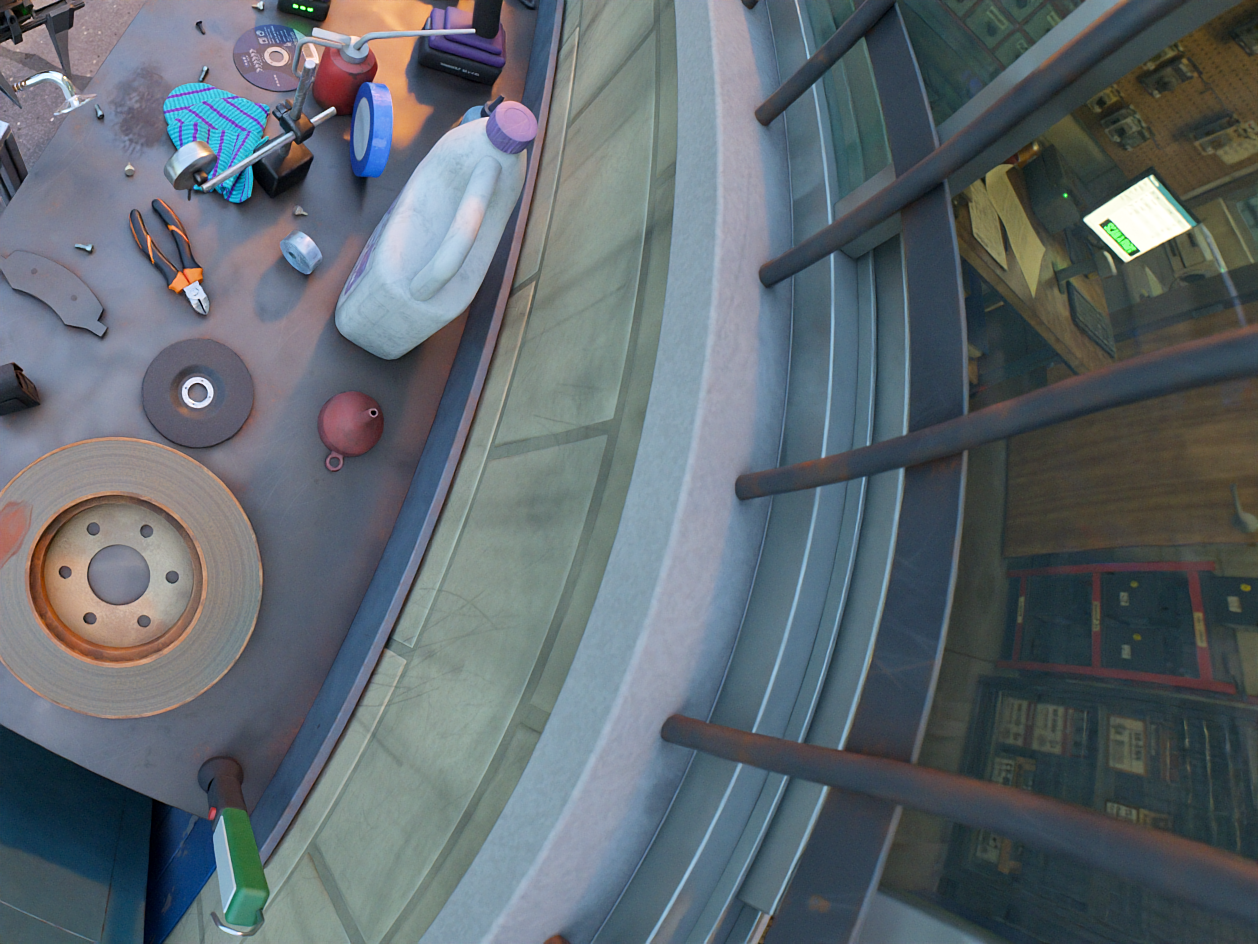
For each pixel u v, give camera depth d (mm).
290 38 938
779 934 61
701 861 125
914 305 160
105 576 636
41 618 581
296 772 491
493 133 533
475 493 542
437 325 595
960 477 104
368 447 671
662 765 175
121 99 894
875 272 233
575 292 521
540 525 400
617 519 315
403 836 301
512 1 986
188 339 740
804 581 179
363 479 678
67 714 568
